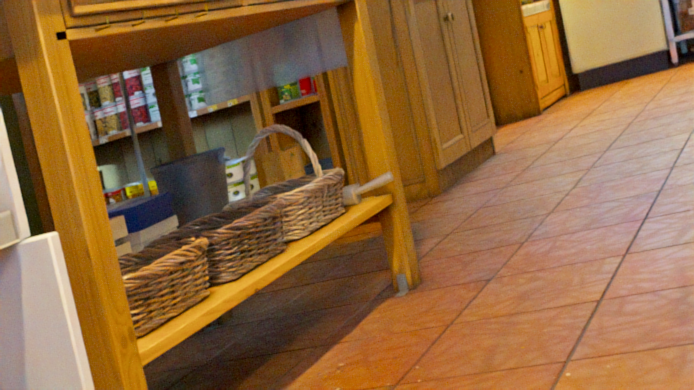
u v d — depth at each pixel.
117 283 1.582
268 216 2.127
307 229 2.305
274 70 4.429
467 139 4.486
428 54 4.217
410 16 4.082
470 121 4.558
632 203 2.909
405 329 2.293
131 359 1.585
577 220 2.901
